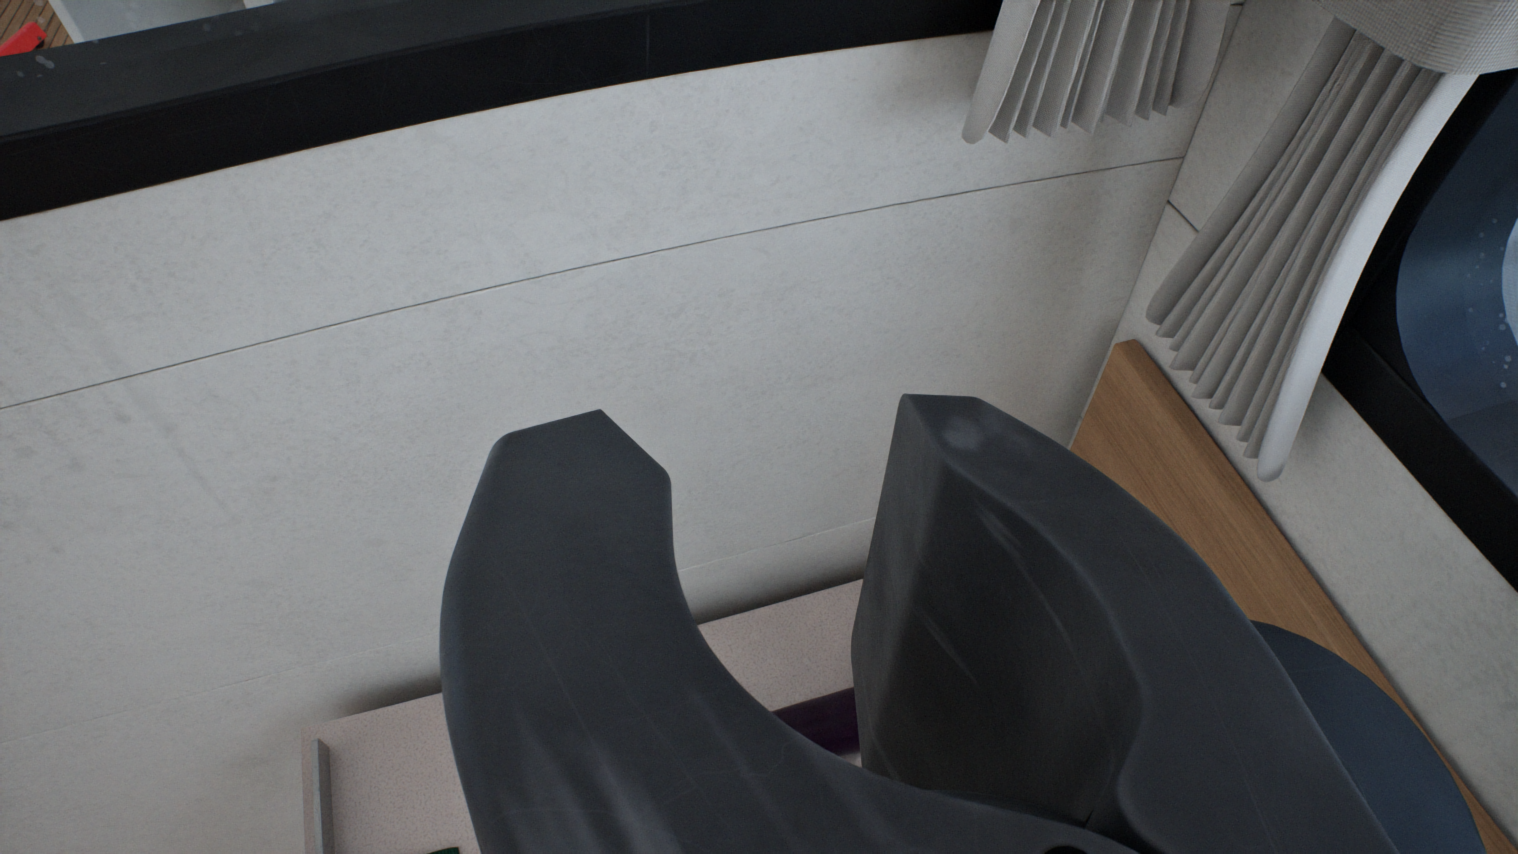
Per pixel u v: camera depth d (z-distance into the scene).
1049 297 0.503
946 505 0.116
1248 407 0.407
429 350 0.401
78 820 0.641
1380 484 0.373
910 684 0.135
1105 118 0.410
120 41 0.307
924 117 0.382
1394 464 0.363
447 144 0.327
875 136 0.383
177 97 0.278
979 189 0.426
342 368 0.393
